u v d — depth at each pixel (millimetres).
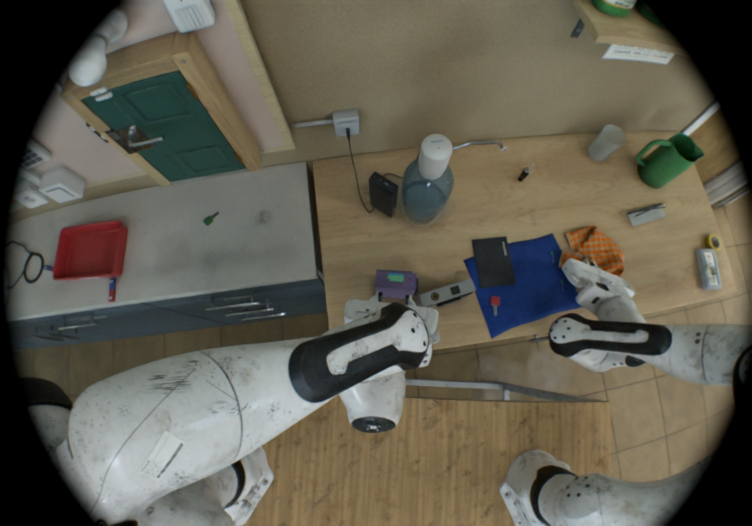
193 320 1355
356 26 582
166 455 208
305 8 531
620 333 595
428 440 783
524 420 792
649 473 1512
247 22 498
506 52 679
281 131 758
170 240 920
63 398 242
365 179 963
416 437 785
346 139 912
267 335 1702
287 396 298
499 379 1646
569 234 912
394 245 914
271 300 1181
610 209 941
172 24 454
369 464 770
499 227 926
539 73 747
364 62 668
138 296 880
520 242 914
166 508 422
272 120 718
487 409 800
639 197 952
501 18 593
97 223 887
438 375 1652
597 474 462
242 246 914
